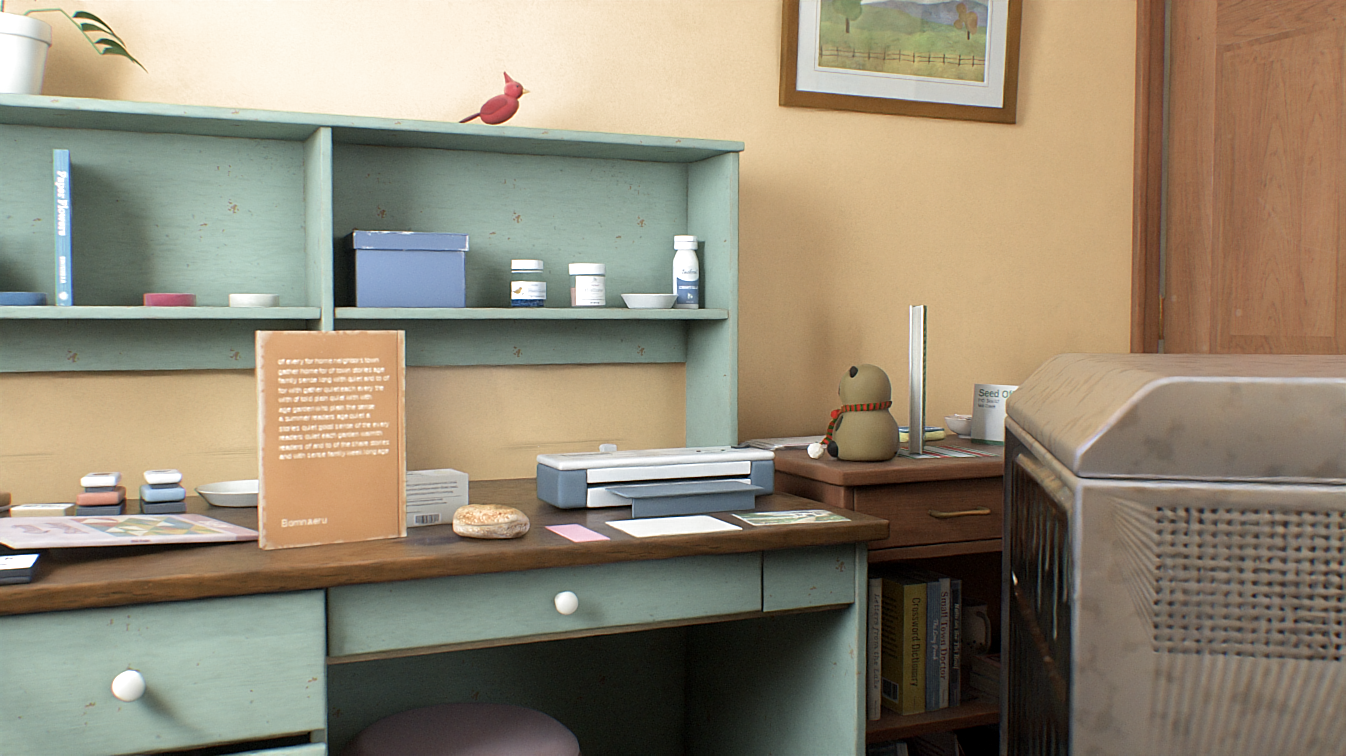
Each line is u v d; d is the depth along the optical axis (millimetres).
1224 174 2466
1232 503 1069
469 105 1991
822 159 2260
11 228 1701
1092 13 2500
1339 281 2243
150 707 1264
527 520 1485
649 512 1632
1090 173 2516
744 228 2202
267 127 1719
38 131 1710
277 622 1311
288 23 1873
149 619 1260
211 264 1808
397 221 1915
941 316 2382
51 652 1224
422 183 1928
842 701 1662
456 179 1949
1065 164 2489
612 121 2092
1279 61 2343
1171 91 2571
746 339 2213
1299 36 2312
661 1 2118
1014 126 2433
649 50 2113
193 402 1842
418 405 1979
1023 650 1591
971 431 2204
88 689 1239
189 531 1440
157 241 1777
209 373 1849
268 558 1346
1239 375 1104
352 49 1913
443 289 1797
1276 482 1080
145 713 1262
